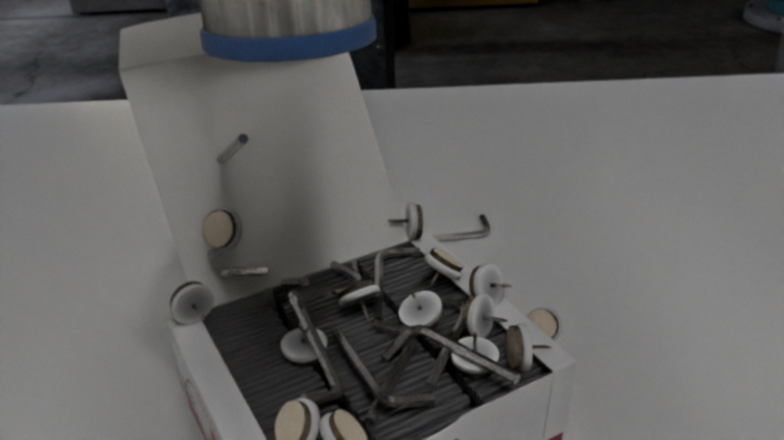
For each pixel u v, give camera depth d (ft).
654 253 1.844
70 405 1.473
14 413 1.460
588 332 1.601
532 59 9.885
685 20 11.071
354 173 1.520
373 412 1.138
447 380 1.218
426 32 11.049
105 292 1.792
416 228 1.510
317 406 1.175
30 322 1.703
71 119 2.710
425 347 1.322
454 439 1.148
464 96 2.755
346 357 1.278
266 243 1.434
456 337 1.279
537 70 9.530
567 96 2.718
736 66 9.385
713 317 1.628
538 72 9.468
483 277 1.323
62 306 1.751
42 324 1.696
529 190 2.137
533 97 2.722
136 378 1.532
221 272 1.386
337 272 1.475
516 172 2.233
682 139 2.381
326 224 1.486
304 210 1.471
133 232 2.022
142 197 2.188
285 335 1.281
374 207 1.529
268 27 0.810
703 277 1.753
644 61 9.662
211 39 0.847
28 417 1.449
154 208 2.130
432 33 10.998
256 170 1.442
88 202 2.175
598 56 9.888
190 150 1.395
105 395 1.493
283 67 1.483
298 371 1.241
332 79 1.521
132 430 1.410
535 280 1.767
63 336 1.656
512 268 1.813
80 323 1.693
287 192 1.462
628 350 1.548
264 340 1.313
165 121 1.382
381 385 1.212
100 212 2.122
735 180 2.141
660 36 10.490
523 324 1.214
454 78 9.400
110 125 2.650
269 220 1.442
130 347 1.616
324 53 0.830
